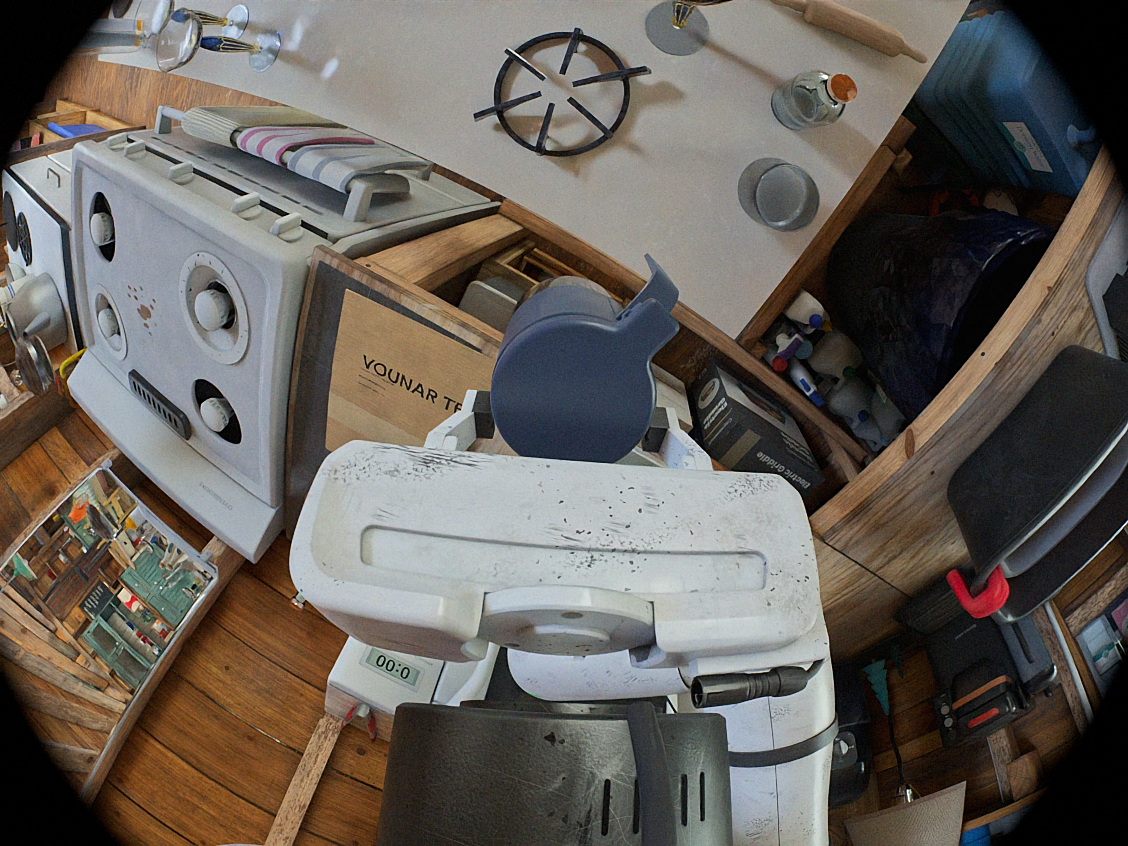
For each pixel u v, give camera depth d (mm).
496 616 112
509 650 363
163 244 411
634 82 397
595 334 162
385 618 100
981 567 307
